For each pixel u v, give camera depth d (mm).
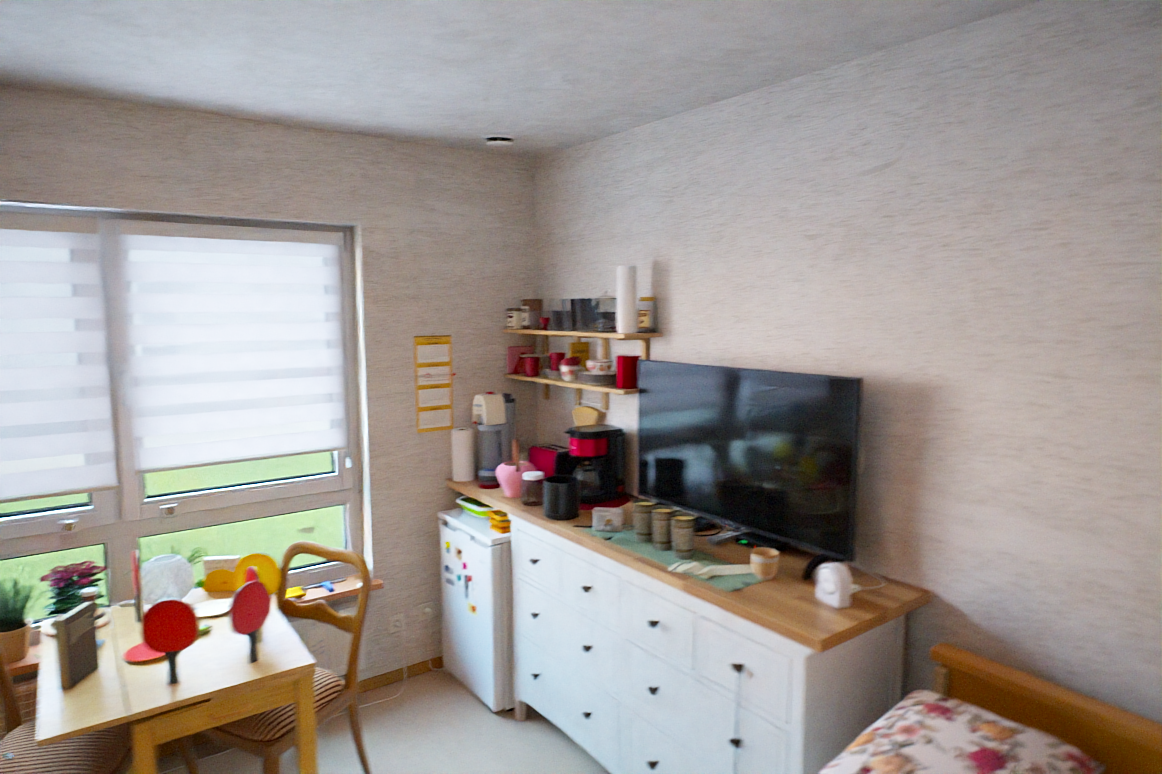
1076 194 1821
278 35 2074
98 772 2157
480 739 3108
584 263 3515
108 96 2663
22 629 2672
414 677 3632
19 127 2555
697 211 2883
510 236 3763
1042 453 1925
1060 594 1913
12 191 2559
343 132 3216
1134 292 1737
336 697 2650
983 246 2010
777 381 2433
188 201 2884
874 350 2300
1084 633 1874
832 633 1912
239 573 2516
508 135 3262
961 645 2138
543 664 3024
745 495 2582
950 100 2056
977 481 2067
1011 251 1953
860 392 2196
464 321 3650
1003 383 1992
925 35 2088
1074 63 1805
